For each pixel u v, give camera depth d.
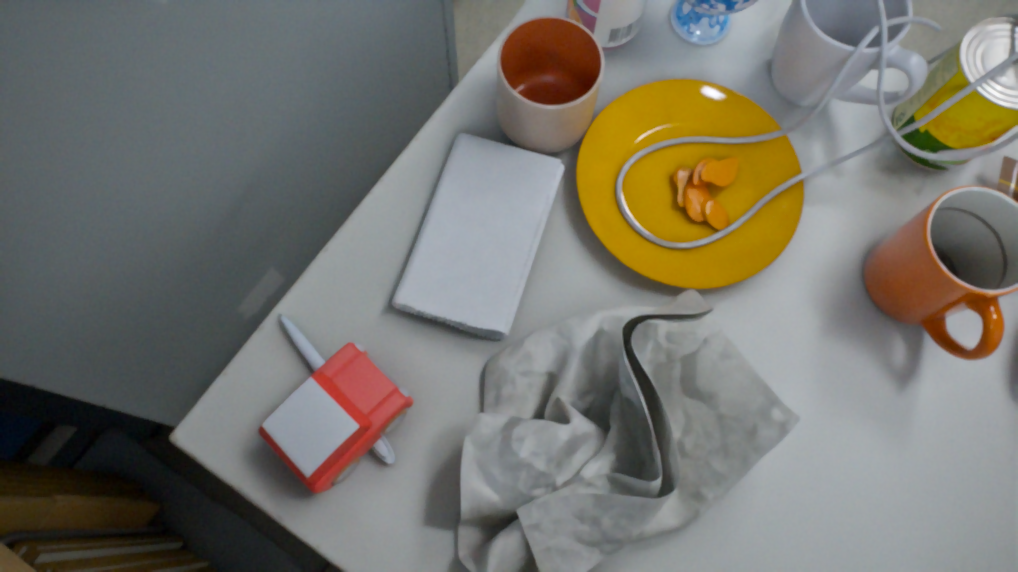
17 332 0.452
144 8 0.394
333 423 0.494
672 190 0.610
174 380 0.661
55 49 0.361
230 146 0.532
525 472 0.486
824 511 0.544
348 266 0.587
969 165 0.632
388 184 0.609
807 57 0.570
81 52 0.375
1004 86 0.539
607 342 0.559
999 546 0.541
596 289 0.588
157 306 0.569
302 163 0.637
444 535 0.530
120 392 0.594
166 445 1.257
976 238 0.562
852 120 0.641
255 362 0.562
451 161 0.599
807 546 0.537
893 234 0.564
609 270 0.593
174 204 0.514
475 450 0.494
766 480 0.550
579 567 0.499
